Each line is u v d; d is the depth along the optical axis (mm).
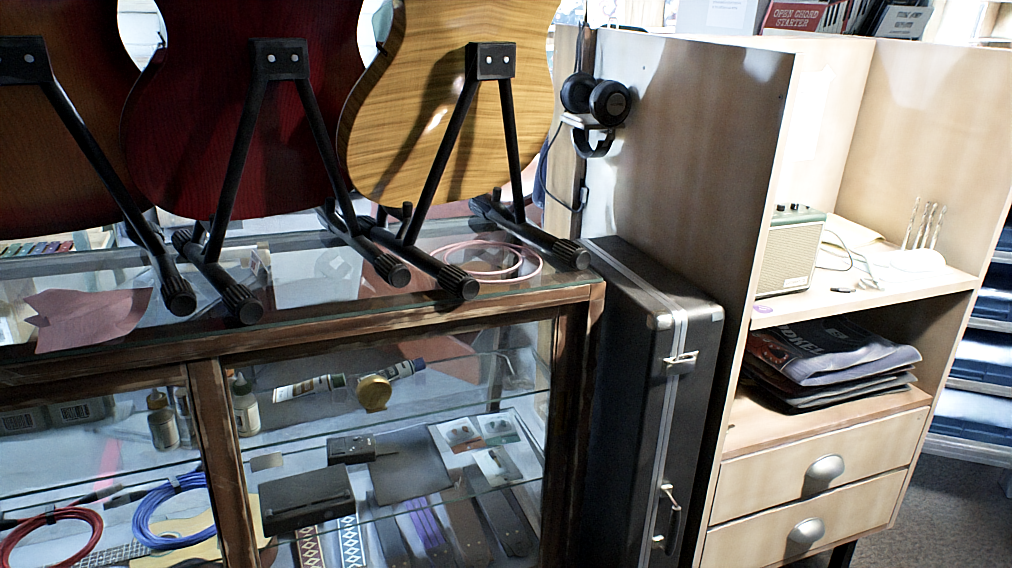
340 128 1014
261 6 877
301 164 1072
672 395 1083
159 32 875
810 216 1084
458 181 1193
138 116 884
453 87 1031
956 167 1269
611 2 4881
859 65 1404
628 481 1152
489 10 978
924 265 1254
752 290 1035
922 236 1352
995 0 5955
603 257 1222
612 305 1126
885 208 1424
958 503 2002
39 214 965
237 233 3905
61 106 834
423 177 1134
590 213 1492
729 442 1209
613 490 1212
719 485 1209
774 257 1084
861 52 1392
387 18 4340
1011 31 6353
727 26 2234
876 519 1487
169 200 989
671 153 1174
